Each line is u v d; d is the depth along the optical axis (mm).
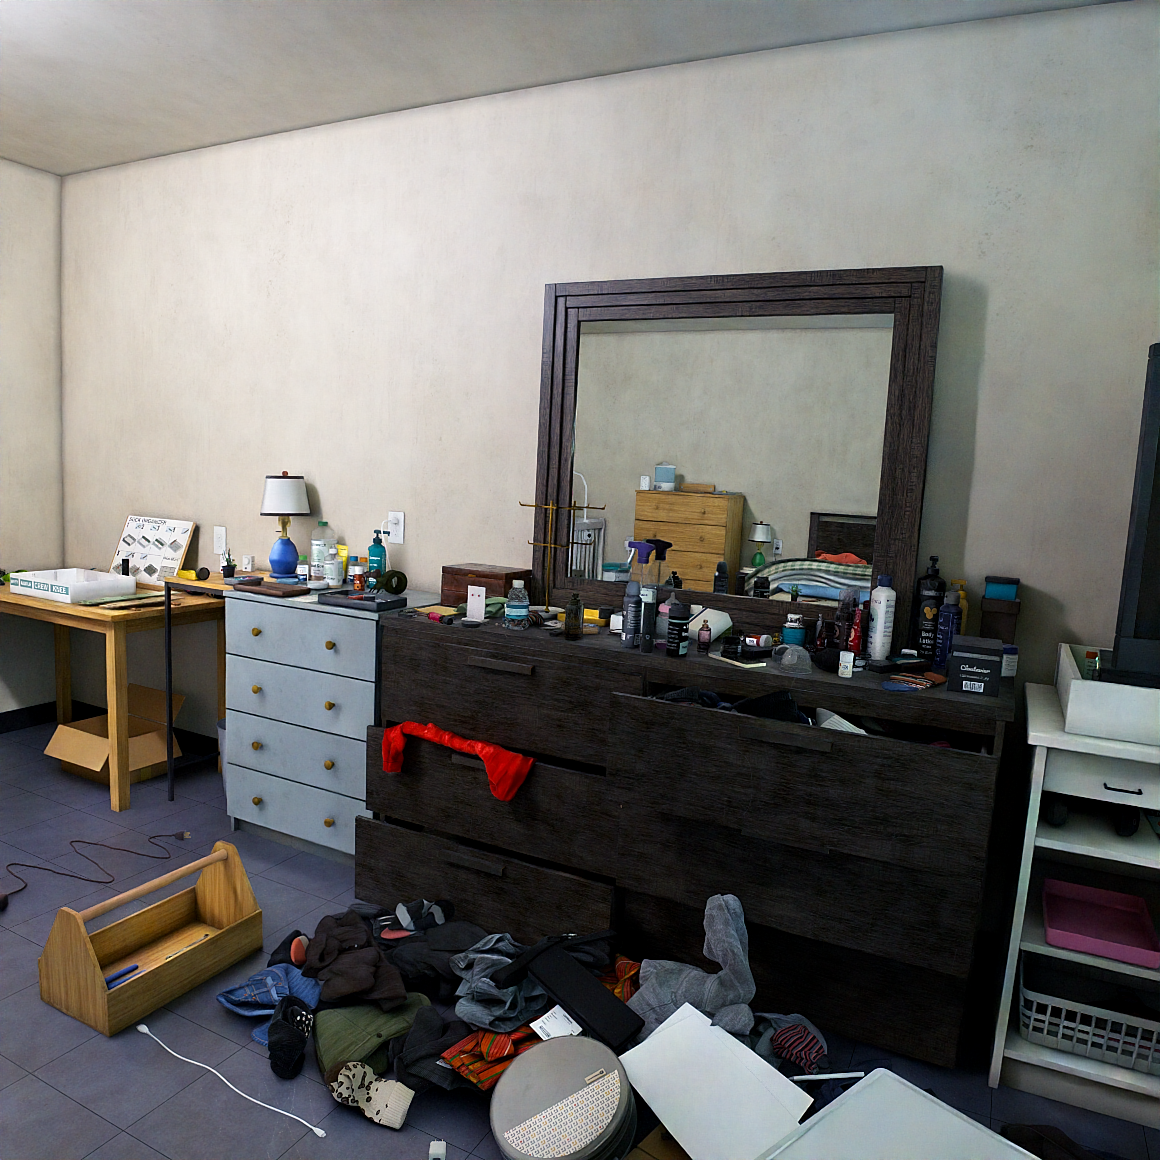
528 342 2843
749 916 2015
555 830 2269
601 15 2283
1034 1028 1934
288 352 3306
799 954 2042
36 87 2856
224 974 2160
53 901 2448
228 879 2313
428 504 3079
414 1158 1608
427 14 2317
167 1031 1923
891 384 2303
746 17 2250
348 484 3232
